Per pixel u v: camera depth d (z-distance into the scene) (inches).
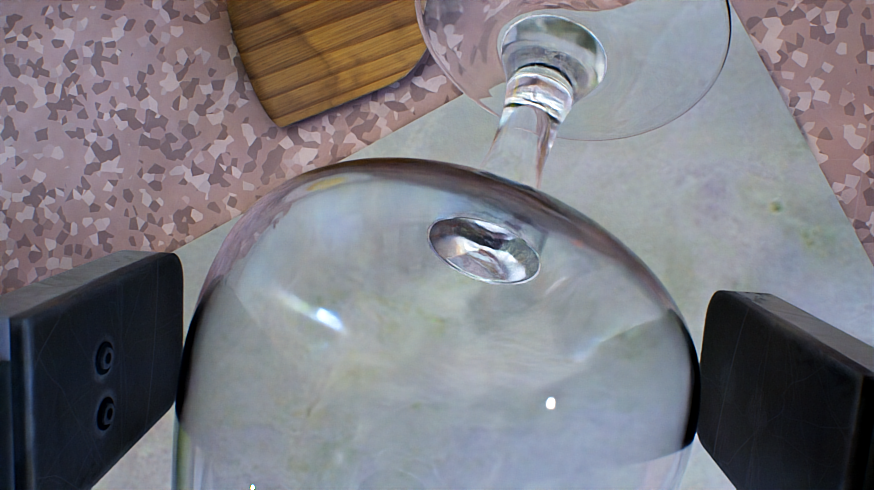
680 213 7.61
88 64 8.75
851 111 7.37
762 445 3.17
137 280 3.35
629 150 7.69
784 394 3.00
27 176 8.89
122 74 8.68
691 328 7.59
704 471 7.58
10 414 2.52
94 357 2.98
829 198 7.37
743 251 7.51
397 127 8.14
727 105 7.52
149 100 8.63
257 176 8.41
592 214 7.75
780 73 7.48
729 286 7.53
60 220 8.82
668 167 7.62
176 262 3.83
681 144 7.60
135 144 8.66
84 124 8.77
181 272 3.92
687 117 7.59
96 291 2.96
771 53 7.49
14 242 8.93
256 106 8.41
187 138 8.55
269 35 8.15
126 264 3.41
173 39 8.57
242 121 8.44
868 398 2.47
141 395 3.49
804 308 7.41
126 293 3.24
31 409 2.54
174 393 3.93
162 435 8.57
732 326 3.58
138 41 8.65
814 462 2.74
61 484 2.78
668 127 7.62
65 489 2.81
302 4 8.08
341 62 8.00
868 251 7.35
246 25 8.21
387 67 7.91
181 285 3.93
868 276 7.31
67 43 8.80
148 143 8.63
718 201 7.54
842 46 7.38
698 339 7.58
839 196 7.39
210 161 8.50
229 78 8.46
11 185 8.93
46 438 2.65
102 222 8.73
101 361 3.02
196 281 8.49
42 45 8.85
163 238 8.60
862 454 2.51
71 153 8.80
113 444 3.21
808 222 7.40
